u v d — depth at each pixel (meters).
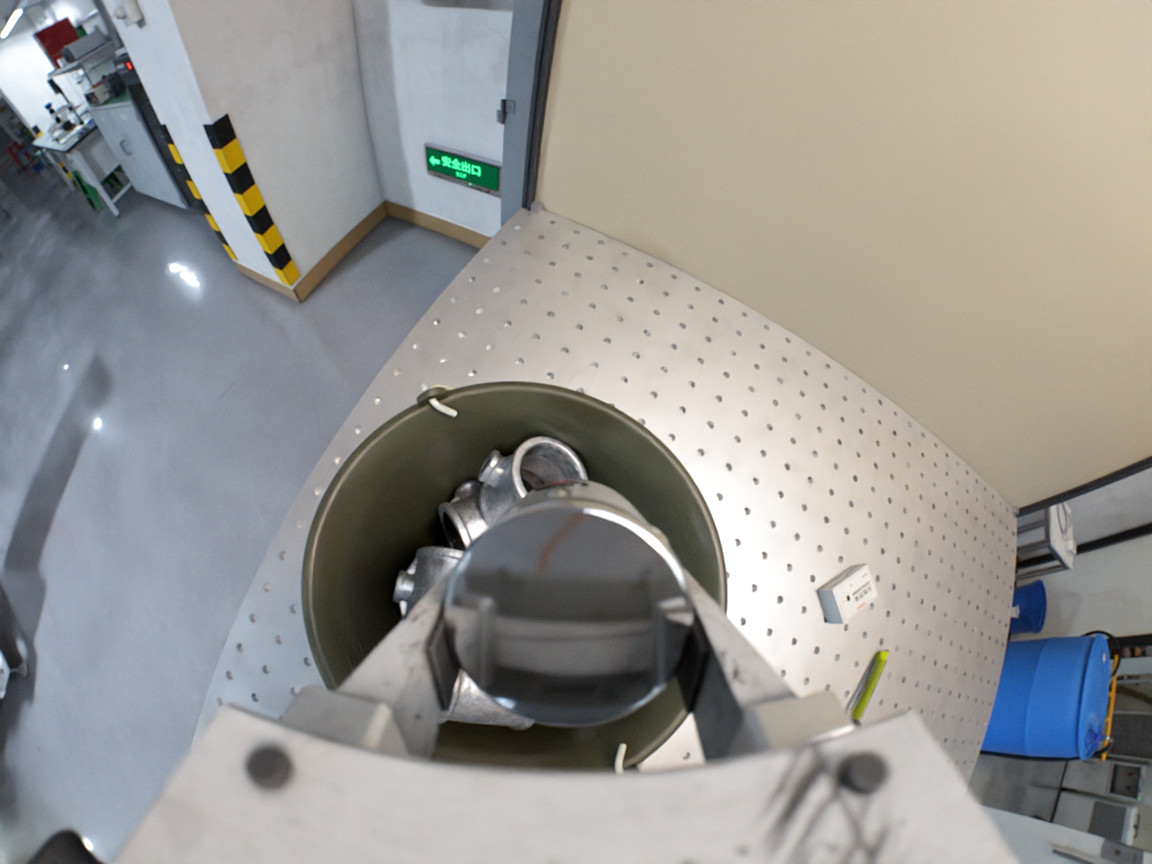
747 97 0.393
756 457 0.607
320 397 1.340
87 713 0.597
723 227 0.599
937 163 0.318
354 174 1.335
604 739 0.257
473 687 0.255
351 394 1.366
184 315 1.342
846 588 0.515
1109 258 0.196
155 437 1.138
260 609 0.411
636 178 0.588
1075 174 0.171
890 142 0.339
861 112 0.328
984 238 0.349
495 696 0.082
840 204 0.460
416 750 0.063
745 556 0.548
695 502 0.312
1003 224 0.310
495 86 0.962
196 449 1.171
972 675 0.524
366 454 0.283
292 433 1.276
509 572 0.082
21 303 1.051
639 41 0.377
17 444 0.830
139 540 0.986
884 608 0.551
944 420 0.664
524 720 0.271
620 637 0.081
